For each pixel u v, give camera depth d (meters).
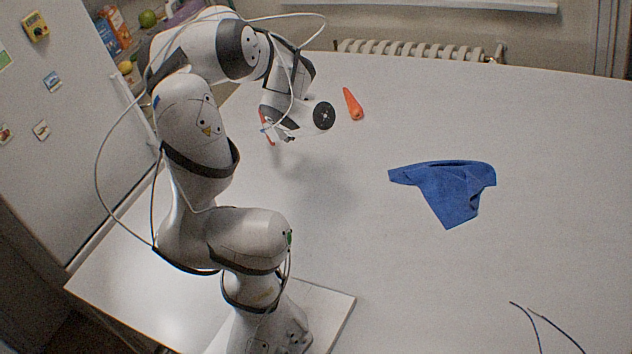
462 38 2.002
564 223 1.112
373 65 1.818
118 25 2.202
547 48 1.831
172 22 2.223
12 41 1.258
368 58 1.863
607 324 0.900
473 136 1.410
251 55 0.773
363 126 1.568
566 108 1.397
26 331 2.090
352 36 2.279
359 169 1.429
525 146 1.328
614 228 1.058
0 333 1.972
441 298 1.062
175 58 0.755
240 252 0.803
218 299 1.212
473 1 1.820
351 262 1.198
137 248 1.417
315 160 1.506
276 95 1.142
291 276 1.211
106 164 1.651
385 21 2.130
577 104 1.397
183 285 1.272
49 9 1.341
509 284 1.040
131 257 1.396
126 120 1.695
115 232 1.495
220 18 0.847
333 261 1.213
